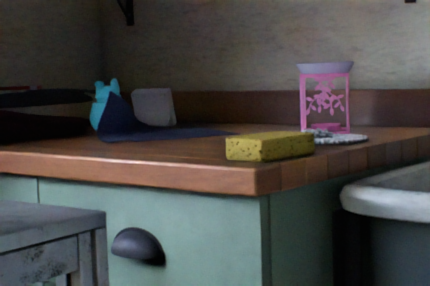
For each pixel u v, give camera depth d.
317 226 1.092
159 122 1.643
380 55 1.500
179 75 1.823
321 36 1.576
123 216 1.147
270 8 1.646
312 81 1.601
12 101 1.441
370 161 1.174
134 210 1.132
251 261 1.008
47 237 0.765
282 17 1.630
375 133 1.364
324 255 1.109
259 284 1.004
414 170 1.167
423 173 1.187
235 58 1.717
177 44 1.817
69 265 0.792
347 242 1.068
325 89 1.363
